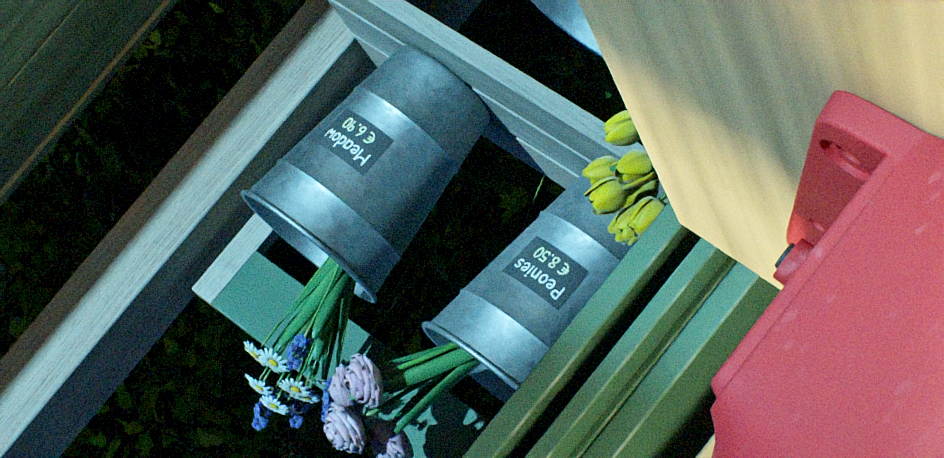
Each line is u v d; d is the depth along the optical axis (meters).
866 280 0.546
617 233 1.984
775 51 0.586
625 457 1.313
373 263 2.291
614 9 0.655
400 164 2.288
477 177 3.007
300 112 2.533
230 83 3.497
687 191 0.782
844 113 0.570
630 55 0.685
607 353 1.341
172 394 3.335
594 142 2.149
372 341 2.405
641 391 1.314
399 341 3.212
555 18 2.139
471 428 2.320
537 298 2.147
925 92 0.534
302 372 2.269
